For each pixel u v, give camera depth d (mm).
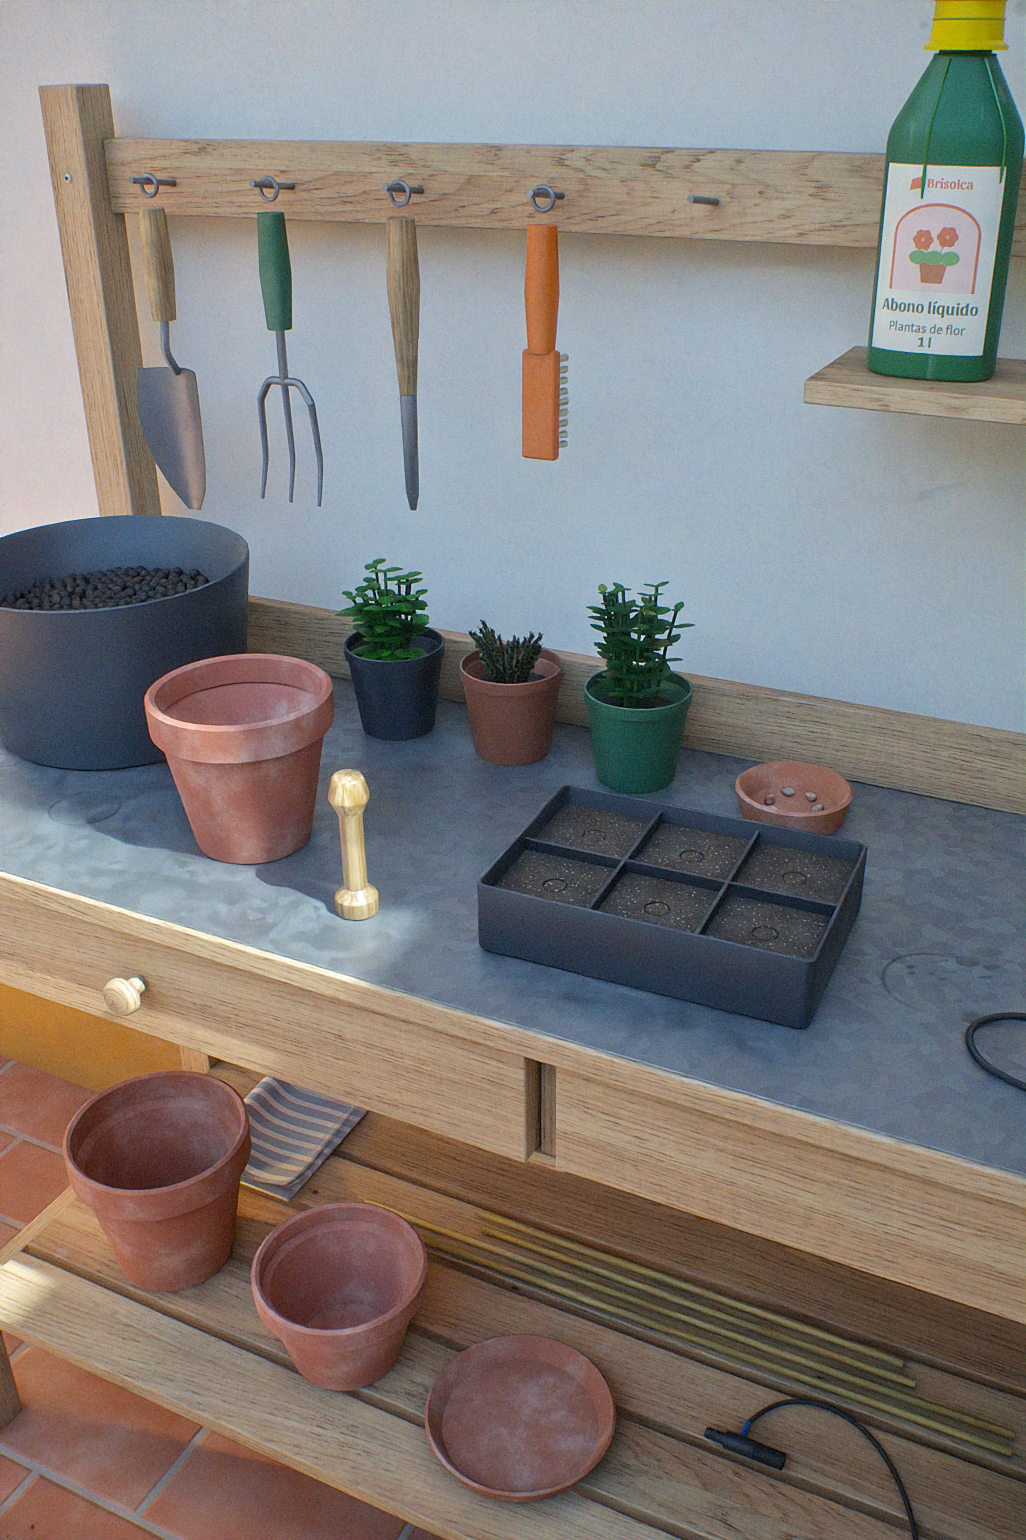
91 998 1195
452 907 1104
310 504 1548
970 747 1217
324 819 1230
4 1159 2073
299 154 1313
